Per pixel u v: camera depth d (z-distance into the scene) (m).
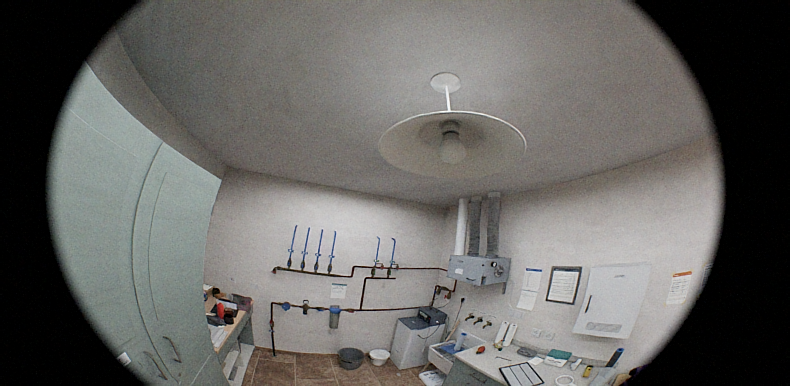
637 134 0.306
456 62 0.380
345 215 1.934
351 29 0.300
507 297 1.145
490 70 0.378
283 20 0.242
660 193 0.285
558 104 0.411
